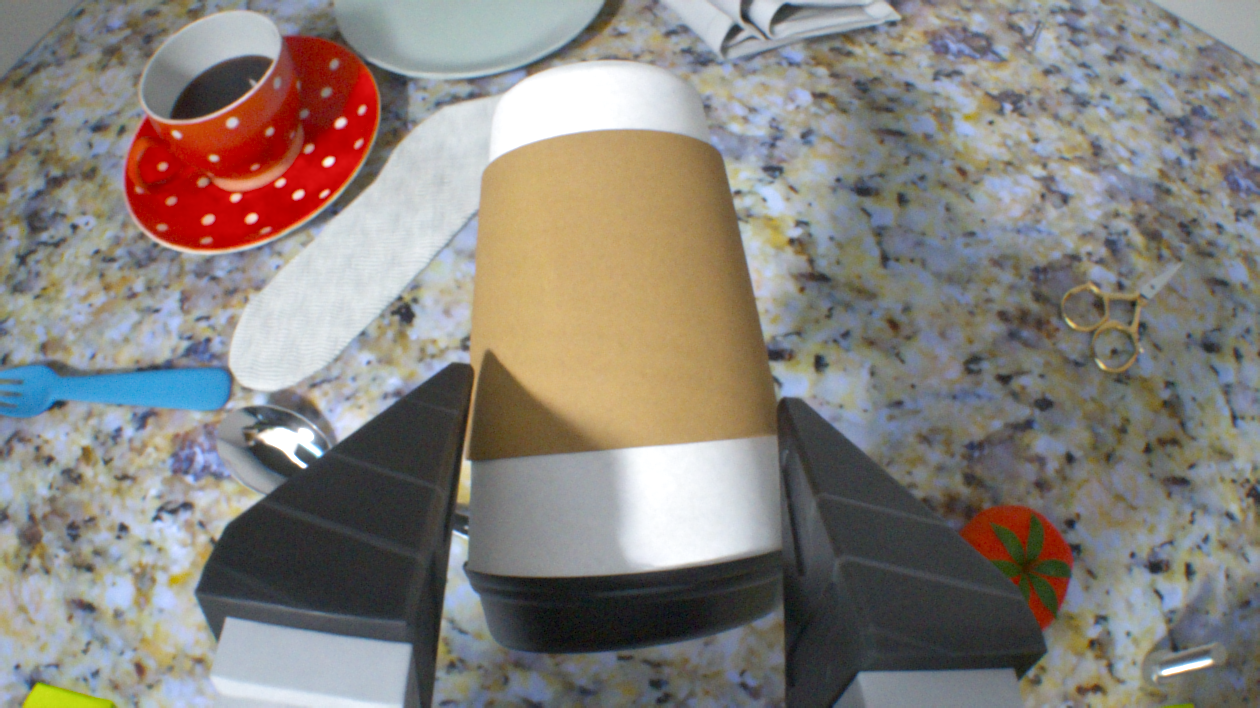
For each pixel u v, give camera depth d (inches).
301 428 14.79
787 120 18.20
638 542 5.30
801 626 4.79
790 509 5.37
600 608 5.32
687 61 18.95
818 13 16.65
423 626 3.95
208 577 3.52
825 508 4.75
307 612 3.50
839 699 4.06
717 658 13.41
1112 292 16.41
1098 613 13.56
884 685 3.81
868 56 19.13
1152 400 15.34
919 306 16.22
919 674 3.88
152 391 15.02
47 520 14.18
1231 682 12.81
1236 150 18.35
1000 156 17.90
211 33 16.02
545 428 5.52
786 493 5.47
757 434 5.81
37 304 16.26
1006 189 17.50
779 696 13.13
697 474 5.49
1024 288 16.42
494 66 17.85
